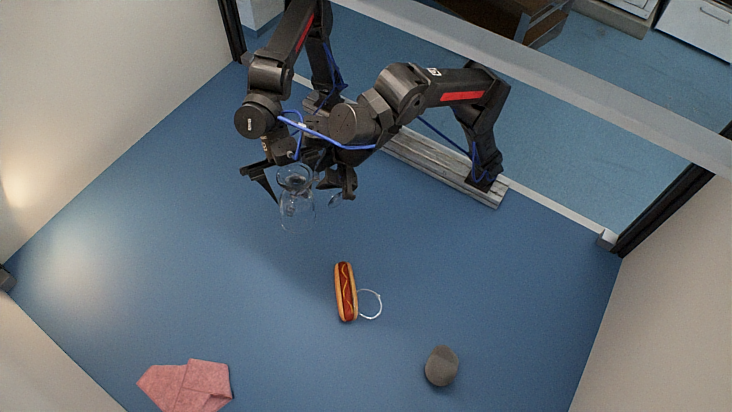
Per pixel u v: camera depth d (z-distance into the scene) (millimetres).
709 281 649
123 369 958
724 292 591
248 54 1482
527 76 422
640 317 839
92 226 1152
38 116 995
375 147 697
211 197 1214
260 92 824
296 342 1009
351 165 767
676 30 2941
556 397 954
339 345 1008
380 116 663
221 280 1084
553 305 1072
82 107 1092
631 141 2466
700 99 2690
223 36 1419
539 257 1143
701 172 844
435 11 464
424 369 984
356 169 1279
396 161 1298
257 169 858
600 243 1154
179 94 1374
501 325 1043
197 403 918
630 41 2978
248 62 1474
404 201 1225
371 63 2741
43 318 1010
